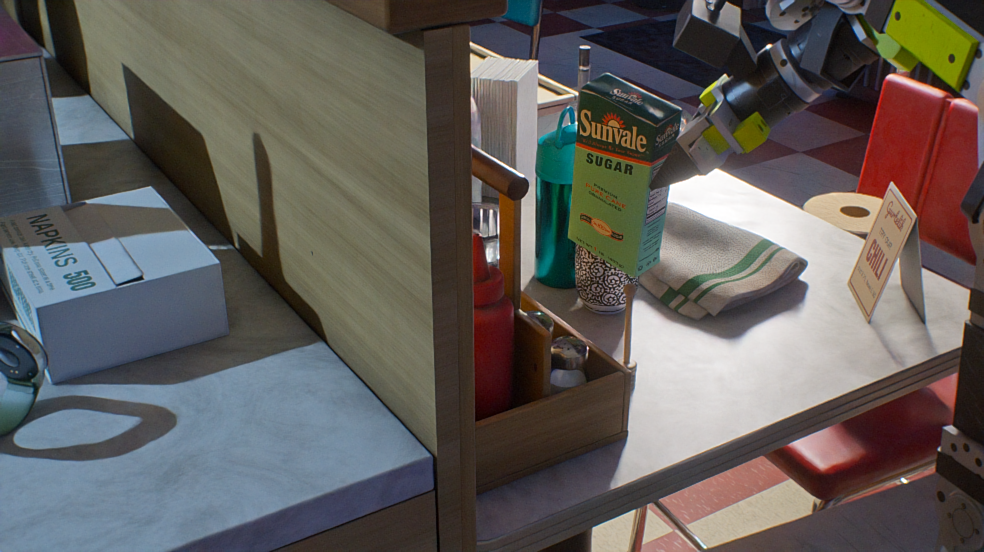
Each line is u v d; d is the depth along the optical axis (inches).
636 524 74.03
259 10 33.99
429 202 27.42
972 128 62.70
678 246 52.88
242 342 36.00
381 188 29.60
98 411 32.68
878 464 57.53
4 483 29.80
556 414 38.76
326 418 32.32
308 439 31.45
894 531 41.84
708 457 40.55
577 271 48.52
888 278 47.21
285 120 34.42
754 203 59.14
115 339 34.43
